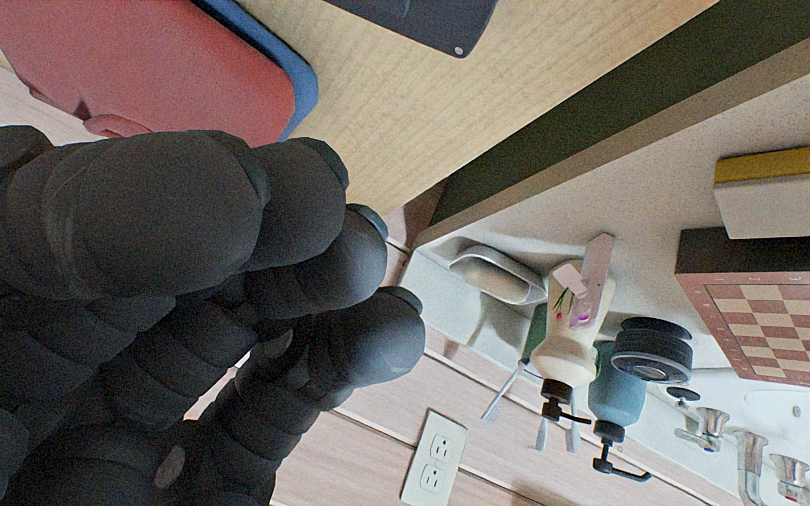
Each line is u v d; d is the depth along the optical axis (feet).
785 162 1.024
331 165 0.175
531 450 2.364
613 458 2.604
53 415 0.178
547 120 1.829
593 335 1.677
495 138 1.041
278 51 0.976
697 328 1.896
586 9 0.720
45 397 0.172
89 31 1.043
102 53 1.107
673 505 2.742
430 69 0.938
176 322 0.217
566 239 1.684
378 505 1.955
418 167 1.245
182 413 0.232
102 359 0.180
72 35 1.080
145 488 0.207
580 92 1.719
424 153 1.183
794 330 1.372
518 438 2.343
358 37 0.936
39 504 0.178
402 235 2.282
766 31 1.098
